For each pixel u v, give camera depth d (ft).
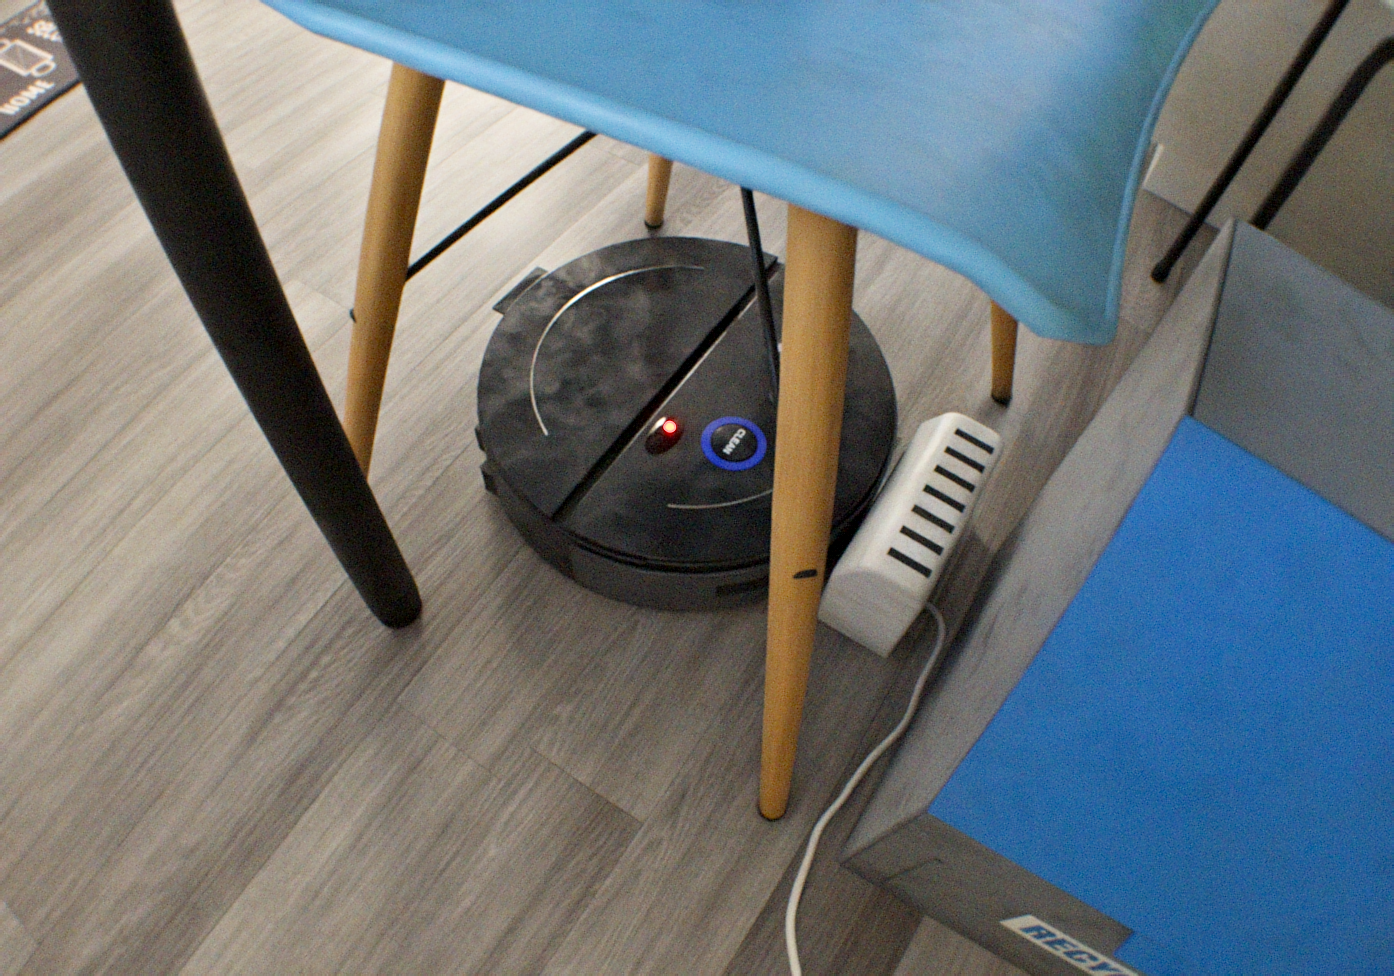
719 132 0.580
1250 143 2.248
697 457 1.953
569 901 1.708
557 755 1.873
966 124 0.701
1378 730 0.914
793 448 1.175
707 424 2.004
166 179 0.858
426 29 0.658
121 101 0.759
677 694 1.965
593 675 1.977
